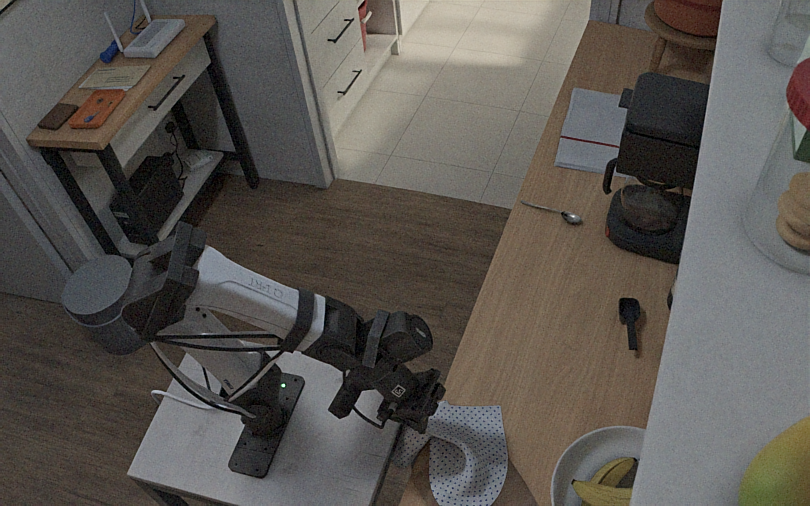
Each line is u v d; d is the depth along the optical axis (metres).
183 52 1.869
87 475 2.172
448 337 2.326
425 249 2.485
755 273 0.542
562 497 1.068
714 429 0.487
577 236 1.333
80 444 2.220
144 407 2.265
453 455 1.135
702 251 0.552
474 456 1.088
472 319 1.258
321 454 1.116
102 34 1.849
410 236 2.514
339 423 1.137
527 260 1.311
